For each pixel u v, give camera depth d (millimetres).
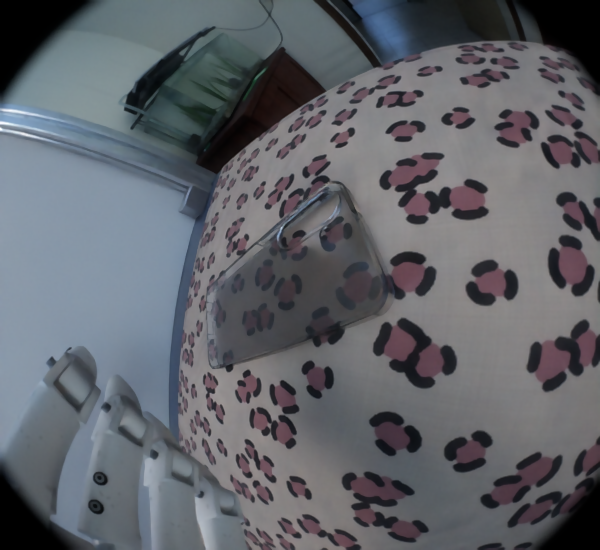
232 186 246
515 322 50
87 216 197
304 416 104
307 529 77
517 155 51
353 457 79
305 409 104
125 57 392
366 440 78
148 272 279
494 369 52
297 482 94
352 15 1444
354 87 132
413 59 93
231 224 216
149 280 281
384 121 106
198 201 304
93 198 201
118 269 242
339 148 128
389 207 96
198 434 190
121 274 246
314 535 72
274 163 184
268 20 478
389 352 83
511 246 55
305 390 108
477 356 58
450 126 75
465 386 58
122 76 439
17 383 81
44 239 144
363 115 119
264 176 191
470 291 65
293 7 400
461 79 67
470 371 58
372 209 103
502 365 50
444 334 69
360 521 62
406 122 95
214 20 426
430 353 71
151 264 283
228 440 148
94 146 162
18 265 108
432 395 66
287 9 412
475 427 50
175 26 388
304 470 94
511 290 53
